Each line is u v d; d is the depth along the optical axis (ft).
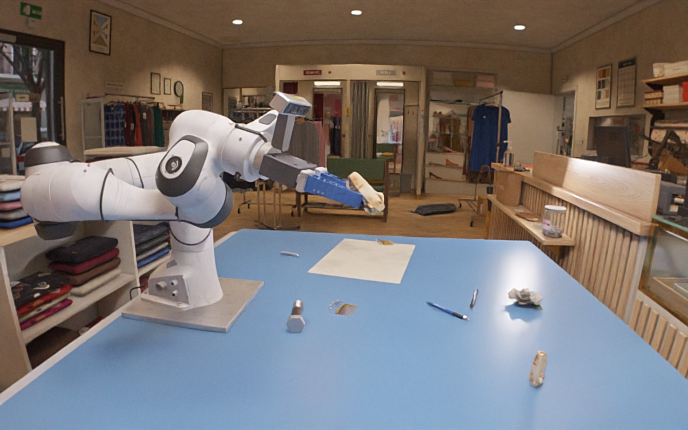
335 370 2.384
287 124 2.009
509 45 22.717
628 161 5.113
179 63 20.489
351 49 24.400
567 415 1.866
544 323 2.957
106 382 2.046
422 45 23.731
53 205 1.981
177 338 2.646
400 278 3.978
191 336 2.692
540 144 23.345
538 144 23.372
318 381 2.263
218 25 20.134
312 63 24.922
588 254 4.763
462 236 14.250
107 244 5.386
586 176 5.008
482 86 22.950
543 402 2.000
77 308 4.551
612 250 4.100
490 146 16.425
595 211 4.455
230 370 2.321
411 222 16.305
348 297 3.503
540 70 22.937
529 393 2.094
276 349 2.603
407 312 3.217
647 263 3.417
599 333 2.732
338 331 2.887
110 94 14.003
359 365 2.446
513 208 7.445
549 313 3.130
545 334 2.781
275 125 2.021
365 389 2.195
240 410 1.957
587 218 4.827
